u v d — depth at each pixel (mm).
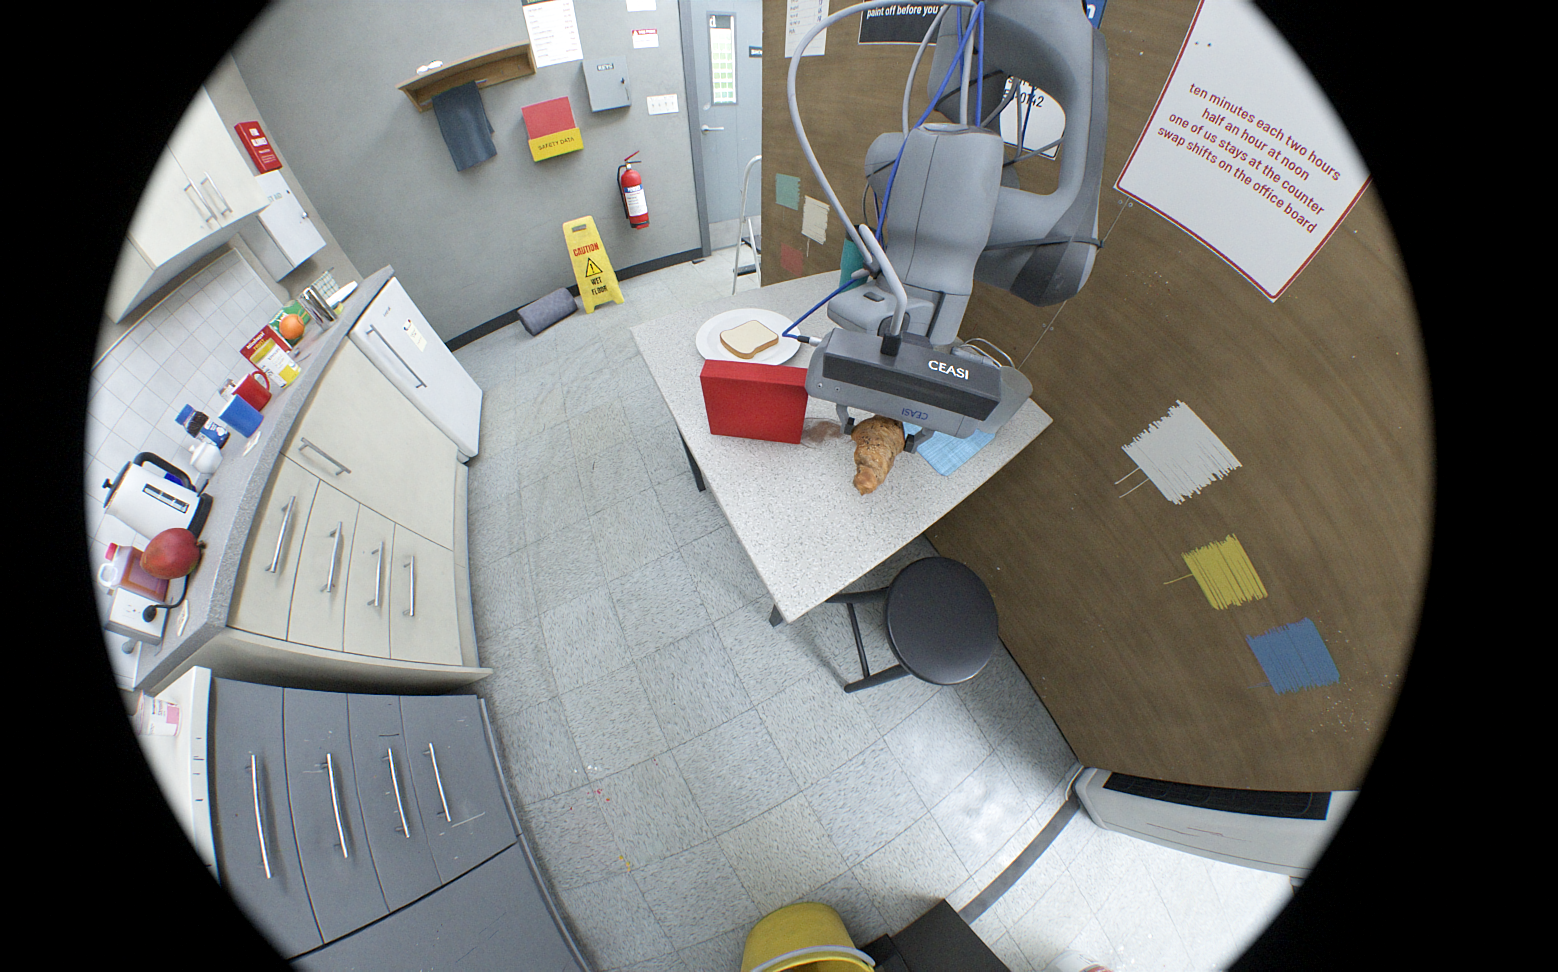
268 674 255
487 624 967
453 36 594
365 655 453
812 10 455
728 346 607
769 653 972
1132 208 267
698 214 2178
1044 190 372
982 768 736
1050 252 184
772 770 780
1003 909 457
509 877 426
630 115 1412
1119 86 176
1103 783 559
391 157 854
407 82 572
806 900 556
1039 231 184
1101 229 327
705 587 1087
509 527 1184
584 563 1119
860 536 418
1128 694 501
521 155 1288
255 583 248
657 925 496
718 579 1103
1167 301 285
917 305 225
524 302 2008
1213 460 287
